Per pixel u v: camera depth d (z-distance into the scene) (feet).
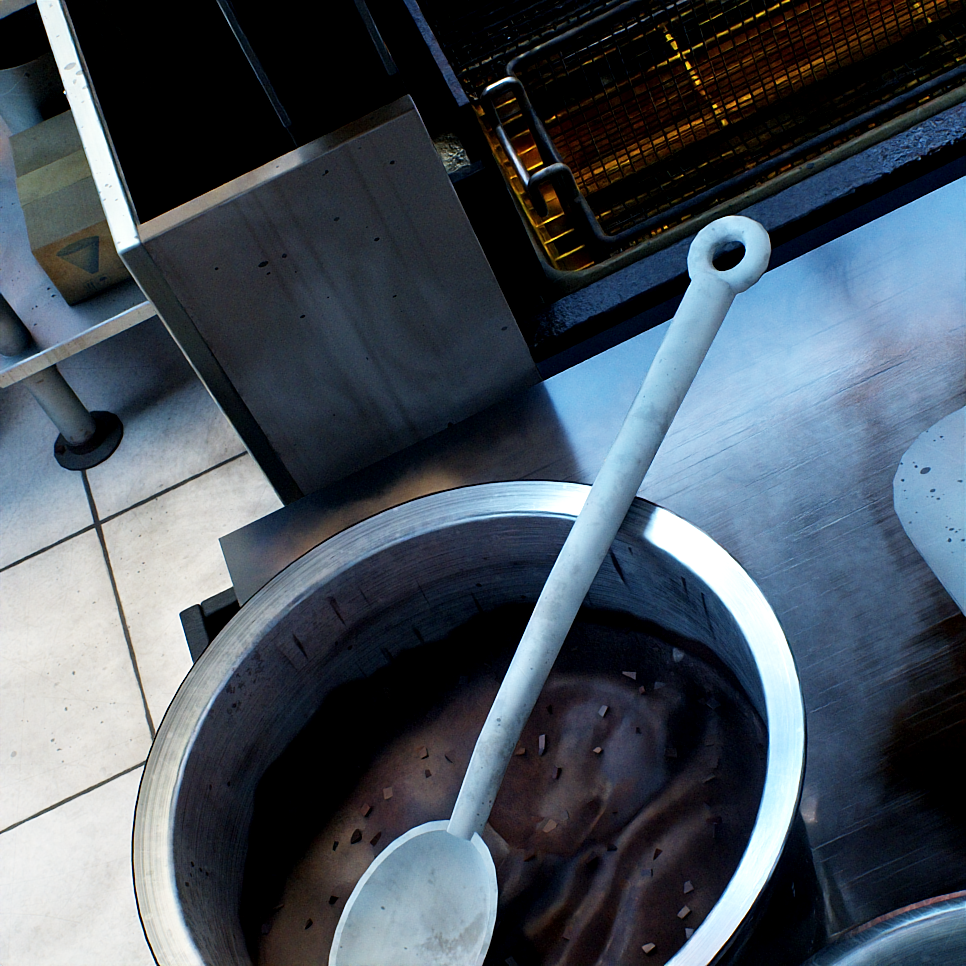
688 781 2.530
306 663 2.697
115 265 7.478
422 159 3.138
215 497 7.557
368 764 2.712
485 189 3.388
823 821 2.683
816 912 2.568
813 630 2.856
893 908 2.586
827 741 2.749
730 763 2.538
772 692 2.341
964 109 3.477
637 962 2.427
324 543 2.669
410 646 2.776
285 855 2.681
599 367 3.263
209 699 2.594
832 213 3.464
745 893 2.202
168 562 7.441
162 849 2.480
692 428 3.132
